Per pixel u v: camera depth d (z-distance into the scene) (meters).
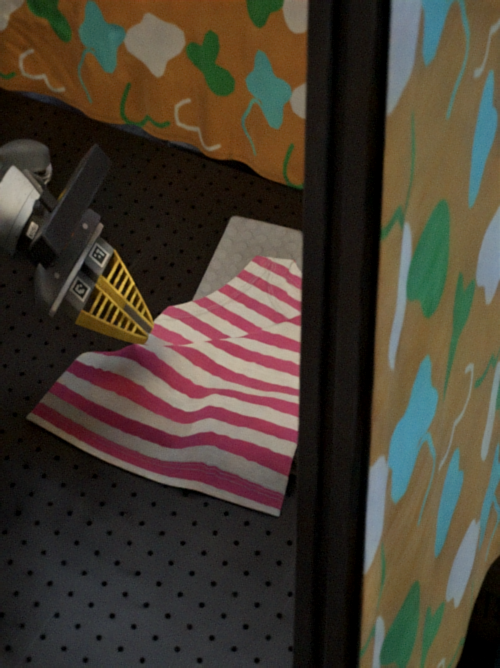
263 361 1.527
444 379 0.950
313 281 0.780
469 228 0.945
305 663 0.932
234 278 1.645
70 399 1.502
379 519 0.862
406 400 0.888
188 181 1.793
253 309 1.606
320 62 0.713
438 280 0.878
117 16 1.806
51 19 1.873
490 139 0.947
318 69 0.716
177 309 1.607
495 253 1.033
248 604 1.313
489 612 2.423
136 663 1.263
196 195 1.772
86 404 1.497
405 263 0.819
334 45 0.711
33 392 1.513
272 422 1.449
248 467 1.415
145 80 1.836
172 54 1.792
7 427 1.474
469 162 0.902
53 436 1.466
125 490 1.414
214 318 1.594
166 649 1.275
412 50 0.715
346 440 0.822
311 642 0.921
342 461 0.832
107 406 1.492
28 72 1.927
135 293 1.447
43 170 1.761
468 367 1.040
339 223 0.765
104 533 1.373
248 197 1.770
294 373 1.517
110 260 1.463
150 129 1.866
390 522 0.929
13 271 1.661
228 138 1.812
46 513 1.390
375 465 0.828
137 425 1.472
